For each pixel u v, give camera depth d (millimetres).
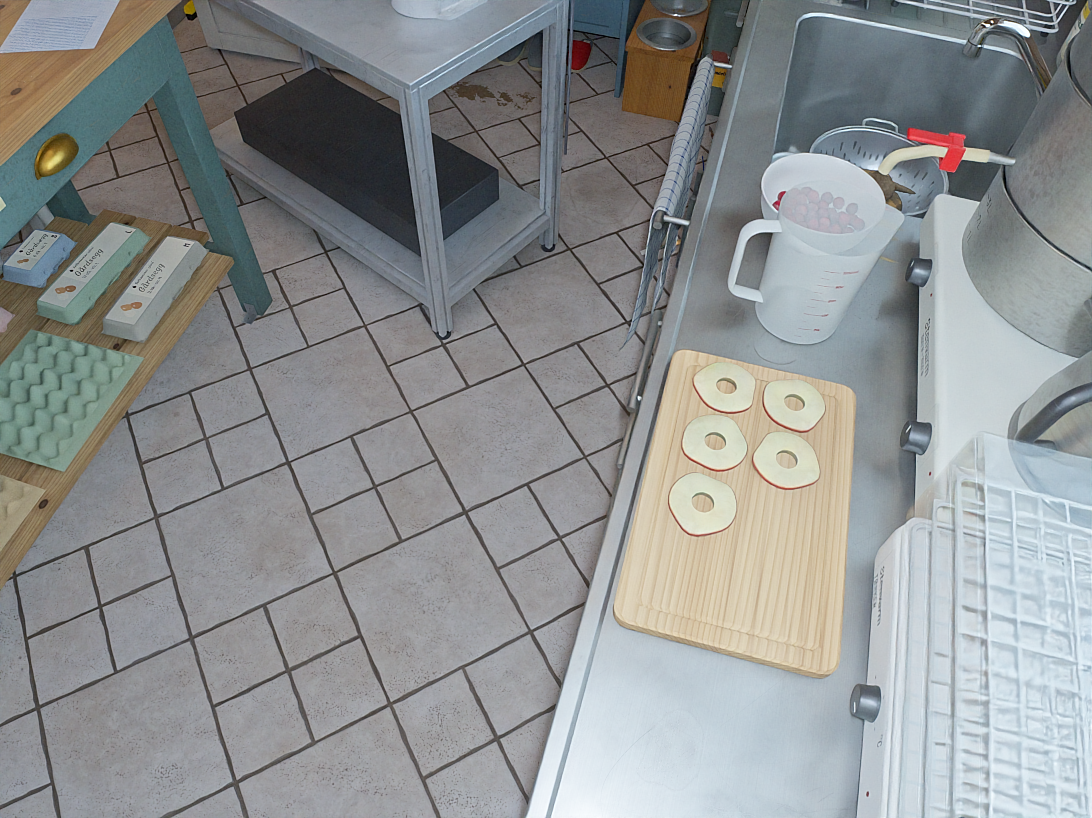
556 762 622
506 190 2154
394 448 1845
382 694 1522
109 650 1556
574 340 2047
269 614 1609
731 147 1086
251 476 1795
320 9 1567
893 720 574
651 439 806
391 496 1772
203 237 1926
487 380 1969
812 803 612
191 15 2681
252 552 1685
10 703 1486
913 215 1260
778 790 617
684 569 705
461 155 2079
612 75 2750
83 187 2354
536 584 1661
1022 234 743
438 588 1651
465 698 1522
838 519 738
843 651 683
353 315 2078
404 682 1537
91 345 1670
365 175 2024
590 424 1898
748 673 671
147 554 1675
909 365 871
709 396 809
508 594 1649
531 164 2454
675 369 836
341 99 2214
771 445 777
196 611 1606
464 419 1898
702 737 640
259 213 2299
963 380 769
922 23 1302
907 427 764
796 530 730
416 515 1747
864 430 819
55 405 1599
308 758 1450
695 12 2550
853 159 1432
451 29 1531
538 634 1599
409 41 1503
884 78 1362
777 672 672
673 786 617
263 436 1855
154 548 1683
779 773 624
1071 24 1324
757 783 620
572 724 641
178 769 1430
